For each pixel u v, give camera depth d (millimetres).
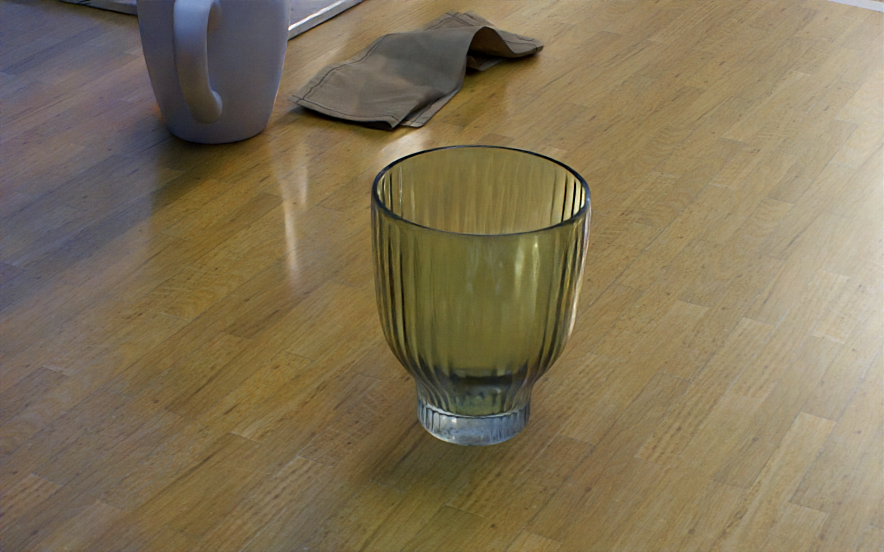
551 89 985
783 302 758
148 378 689
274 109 949
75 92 970
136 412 665
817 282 776
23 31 1066
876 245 812
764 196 859
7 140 906
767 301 758
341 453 643
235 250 793
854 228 828
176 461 635
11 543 585
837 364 709
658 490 625
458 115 946
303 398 678
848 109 972
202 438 650
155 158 886
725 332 732
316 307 745
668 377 698
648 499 620
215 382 687
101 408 667
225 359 704
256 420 663
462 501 617
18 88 976
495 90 981
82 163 879
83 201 838
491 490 624
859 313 750
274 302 749
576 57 1034
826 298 762
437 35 1002
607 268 784
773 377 699
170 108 895
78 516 602
